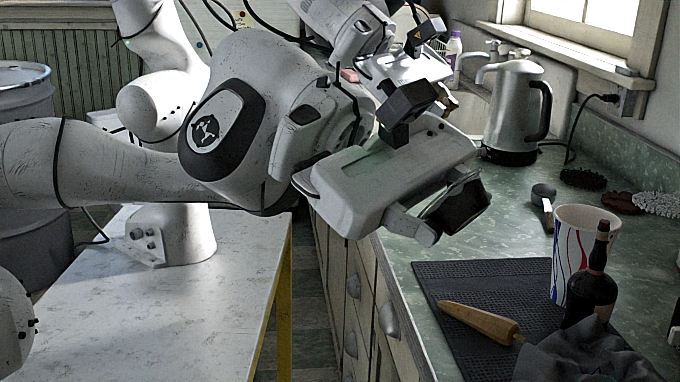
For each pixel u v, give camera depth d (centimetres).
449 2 265.1
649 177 125.5
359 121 58.7
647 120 128.6
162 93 106.8
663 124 123.3
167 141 111.8
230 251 129.1
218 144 58.7
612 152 139.1
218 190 63.1
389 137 55.8
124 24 108.2
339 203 50.3
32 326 46.7
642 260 99.2
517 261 97.0
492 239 104.7
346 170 53.6
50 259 251.4
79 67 338.1
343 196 50.3
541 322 81.2
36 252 244.4
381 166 55.1
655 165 123.5
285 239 136.6
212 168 59.5
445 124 63.2
